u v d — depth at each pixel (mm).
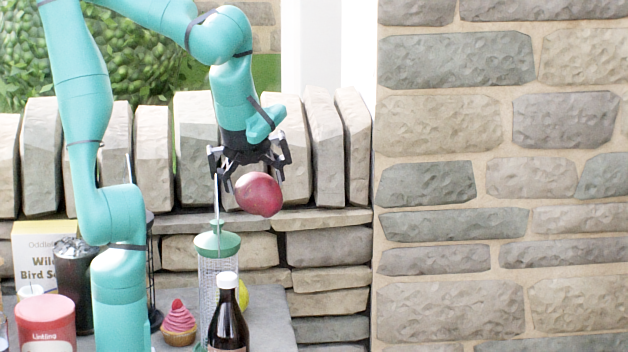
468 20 2705
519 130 2790
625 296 2952
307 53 4174
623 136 2827
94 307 2411
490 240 2880
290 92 4503
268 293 2780
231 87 2344
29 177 2732
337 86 4220
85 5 5601
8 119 2892
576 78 2761
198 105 2869
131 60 5798
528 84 2767
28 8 5752
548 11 2710
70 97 2343
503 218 2858
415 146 2778
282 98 2944
